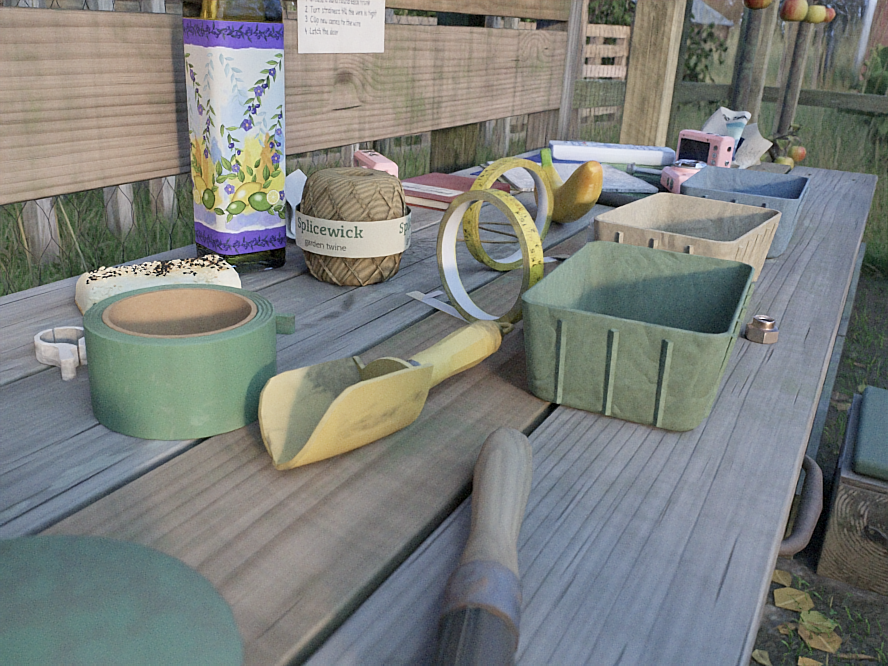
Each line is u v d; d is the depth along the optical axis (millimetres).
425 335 523
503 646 237
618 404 416
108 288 516
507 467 326
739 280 507
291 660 258
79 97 578
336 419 341
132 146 627
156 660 165
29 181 558
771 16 2509
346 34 830
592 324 403
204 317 440
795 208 722
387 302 580
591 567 307
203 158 596
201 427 380
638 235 586
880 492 1525
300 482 352
